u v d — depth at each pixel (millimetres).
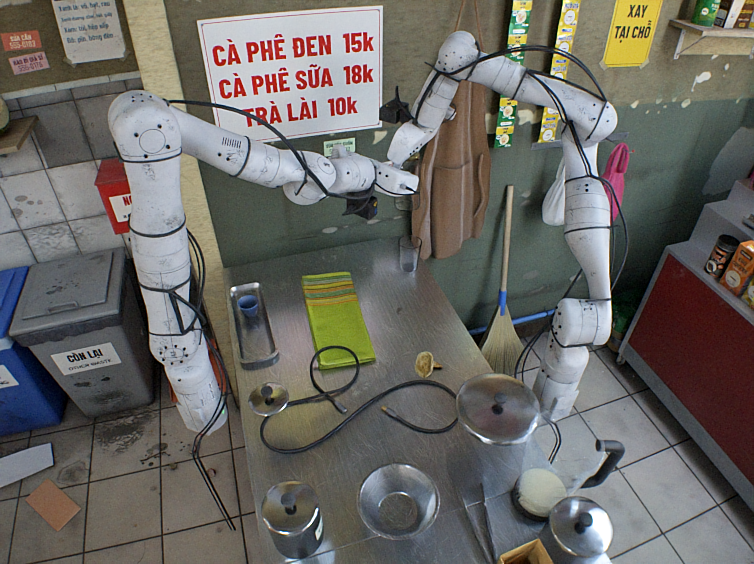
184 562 1636
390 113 1113
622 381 2283
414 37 1387
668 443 2017
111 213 1777
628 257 2379
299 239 1699
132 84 1735
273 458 1046
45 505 1759
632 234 2276
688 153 2055
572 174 1005
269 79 1329
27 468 1846
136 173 668
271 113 1392
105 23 1581
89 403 2023
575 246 973
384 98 1478
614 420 2114
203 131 755
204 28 1194
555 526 807
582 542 783
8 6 1439
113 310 1737
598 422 2108
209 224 1554
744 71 1860
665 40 1651
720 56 1773
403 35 1373
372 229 1773
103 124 1787
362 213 1104
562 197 1784
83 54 1615
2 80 1569
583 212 954
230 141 771
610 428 2083
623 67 1671
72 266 1913
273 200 1573
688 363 1909
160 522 1745
